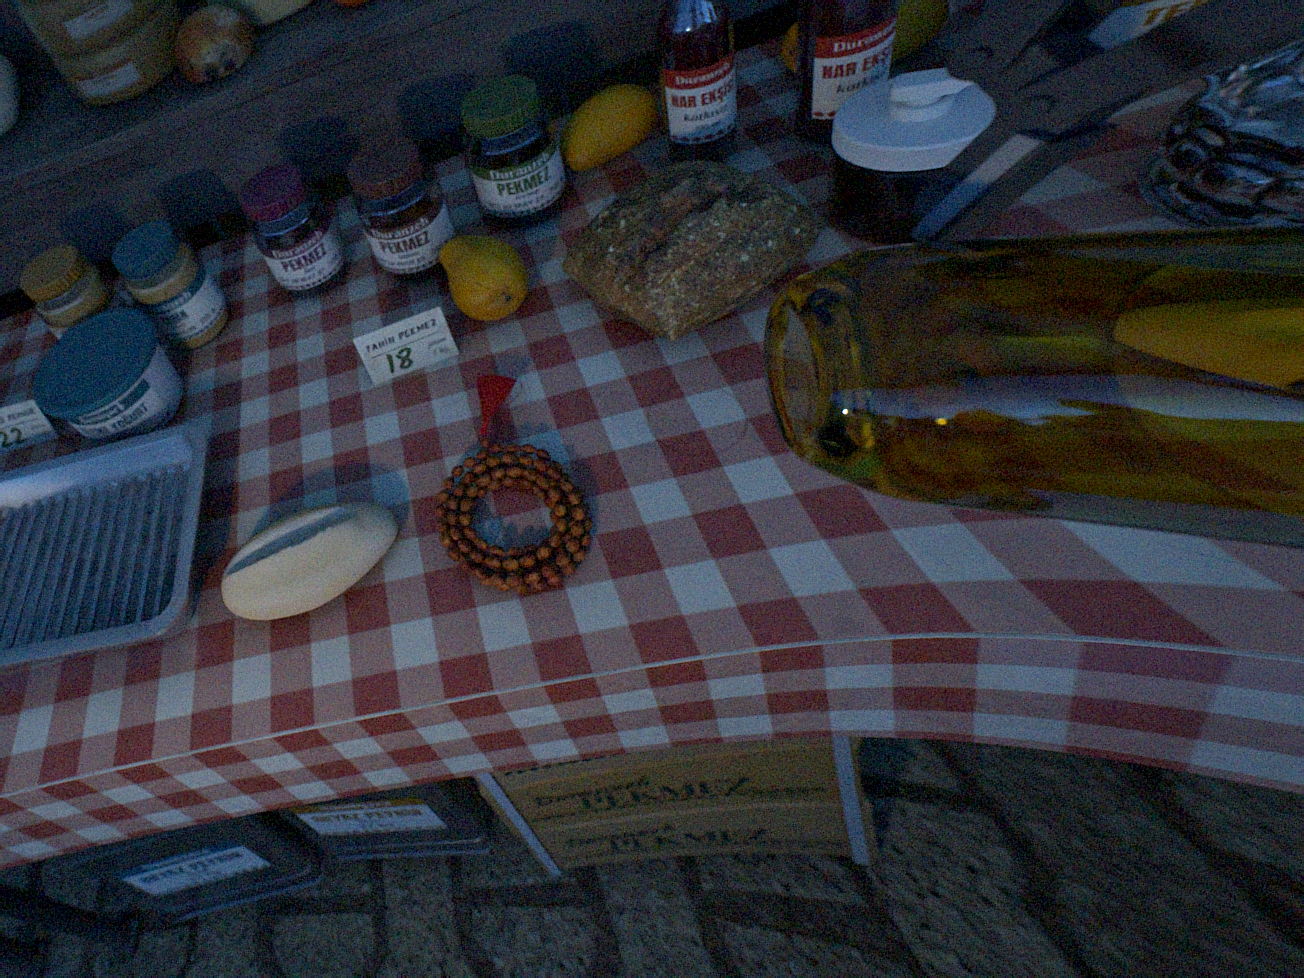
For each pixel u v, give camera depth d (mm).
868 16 660
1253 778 537
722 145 770
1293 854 981
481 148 779
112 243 1064
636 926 1023
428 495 654
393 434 710
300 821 1061
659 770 863
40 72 1215
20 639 717
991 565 491
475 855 1116
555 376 686
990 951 961
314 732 570
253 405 805
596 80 1644
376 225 789
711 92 728
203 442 733
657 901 1029
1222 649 459
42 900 1101
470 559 603
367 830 1074
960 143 581
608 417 640
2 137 1090
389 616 598
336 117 948
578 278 708
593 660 525
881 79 700
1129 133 655
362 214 796
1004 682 505
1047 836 994
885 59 689
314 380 795
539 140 764
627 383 654
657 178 686
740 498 559
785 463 564
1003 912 971
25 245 1063
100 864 1036
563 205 828
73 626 687
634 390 647
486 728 573
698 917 1014
